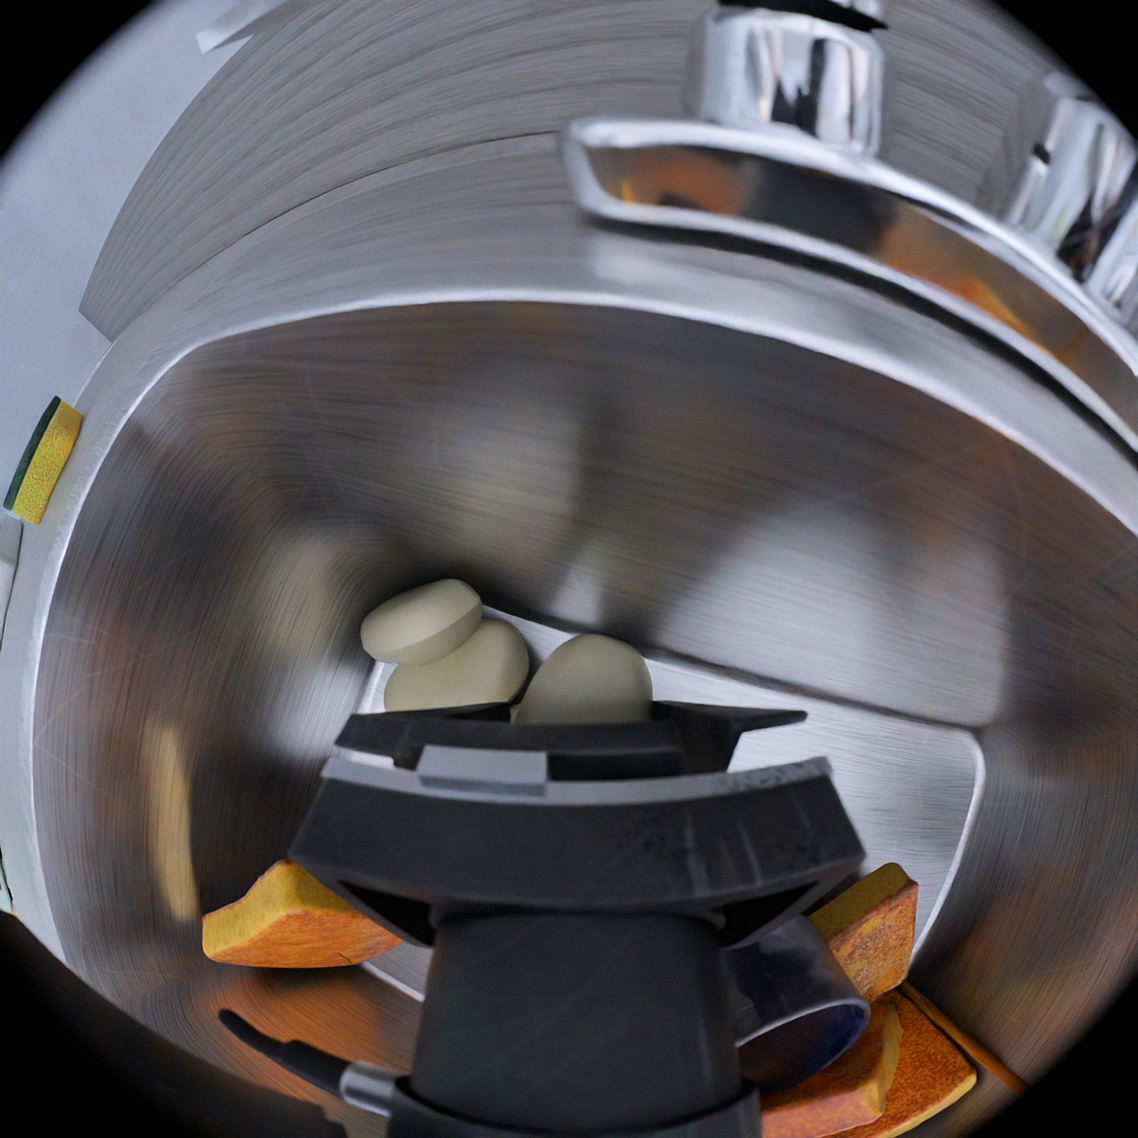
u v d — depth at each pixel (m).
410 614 0.158
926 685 0.109
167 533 0.090
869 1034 0.053
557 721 0.145
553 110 0.072
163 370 0.065
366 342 0.053
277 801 0.152
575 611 0.183
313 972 0.120
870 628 0.085
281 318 0.050
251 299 0.060
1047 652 0.052
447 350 0.051
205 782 0.108
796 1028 0.074
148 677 0.086
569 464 0.070
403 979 0.145
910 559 0.054
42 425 0.068
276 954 0.091
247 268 0.077
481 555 0.149
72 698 0.052
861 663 0.112
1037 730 0.099
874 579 0.064
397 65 0.052
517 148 0.075
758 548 0.072
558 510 0.089
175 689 0.098
